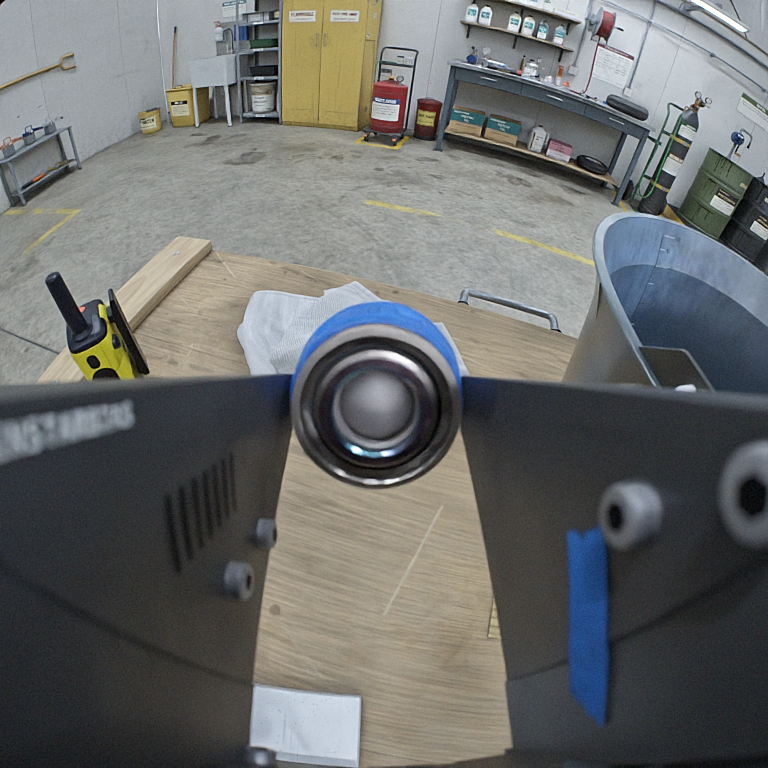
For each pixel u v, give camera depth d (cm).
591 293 191.4
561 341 48.2
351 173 256.5
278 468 8.2
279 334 38.5
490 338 46.6
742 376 26.1
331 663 23.5
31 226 196.4
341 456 8.2
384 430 8.4
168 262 47.6
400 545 29.9
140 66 291.6
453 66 251.9
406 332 7.4
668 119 260.0
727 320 25.4
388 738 20.2
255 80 336.2
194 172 248.2
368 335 7.3
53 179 260.3
